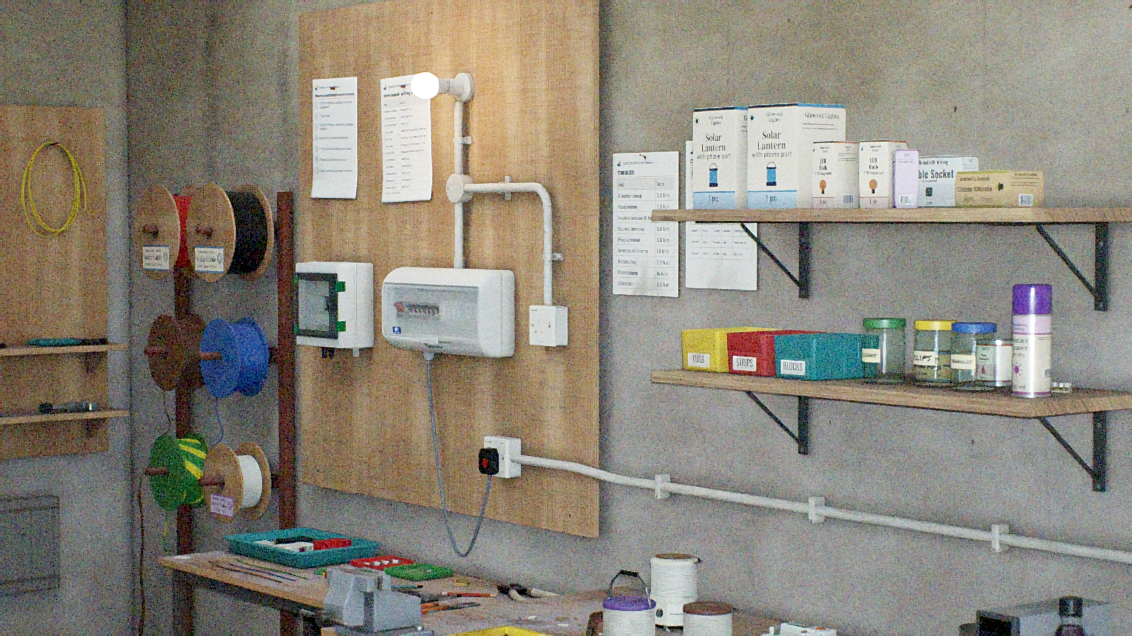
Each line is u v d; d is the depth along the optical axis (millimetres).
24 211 6127
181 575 5269
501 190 4778
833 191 3736
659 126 4456
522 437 4792
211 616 6045
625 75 4537
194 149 6038
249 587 4955
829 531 4101
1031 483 3710
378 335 5243
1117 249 3552
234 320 5889
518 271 4784
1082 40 3596
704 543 4387
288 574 5049
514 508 4824
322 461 5466
